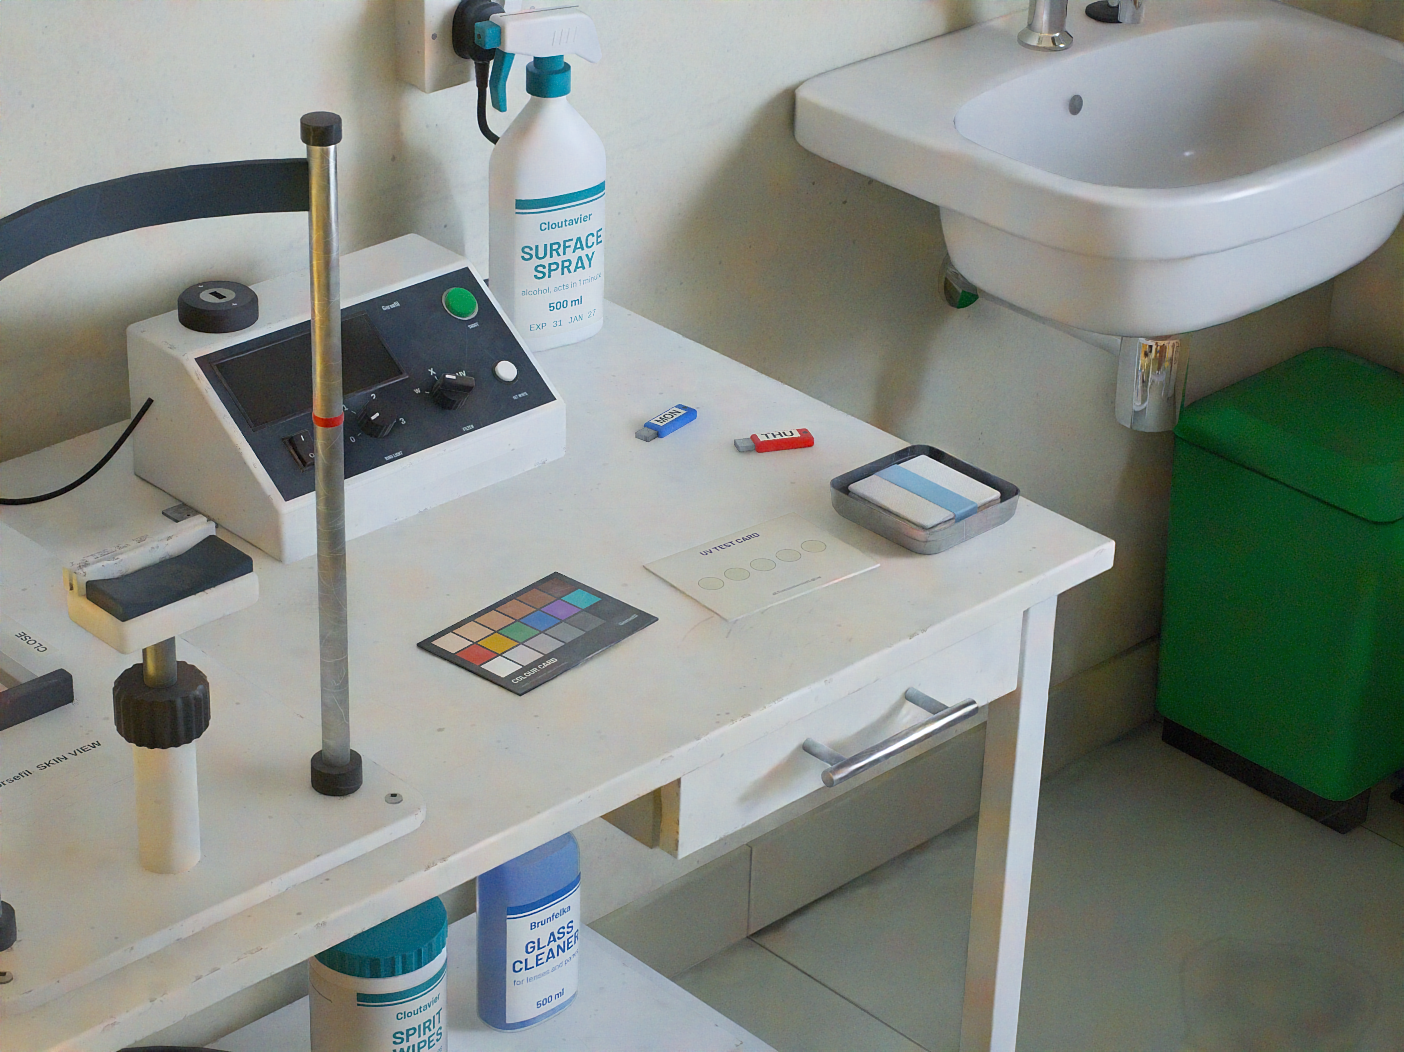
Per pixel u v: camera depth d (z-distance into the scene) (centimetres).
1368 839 332.3
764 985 307.6
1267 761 333.9
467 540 222.7
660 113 266.2
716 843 307.1
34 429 233.5
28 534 221.5
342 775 191.8
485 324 232.7
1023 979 309.7
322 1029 251.7
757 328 284.3
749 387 244.7
